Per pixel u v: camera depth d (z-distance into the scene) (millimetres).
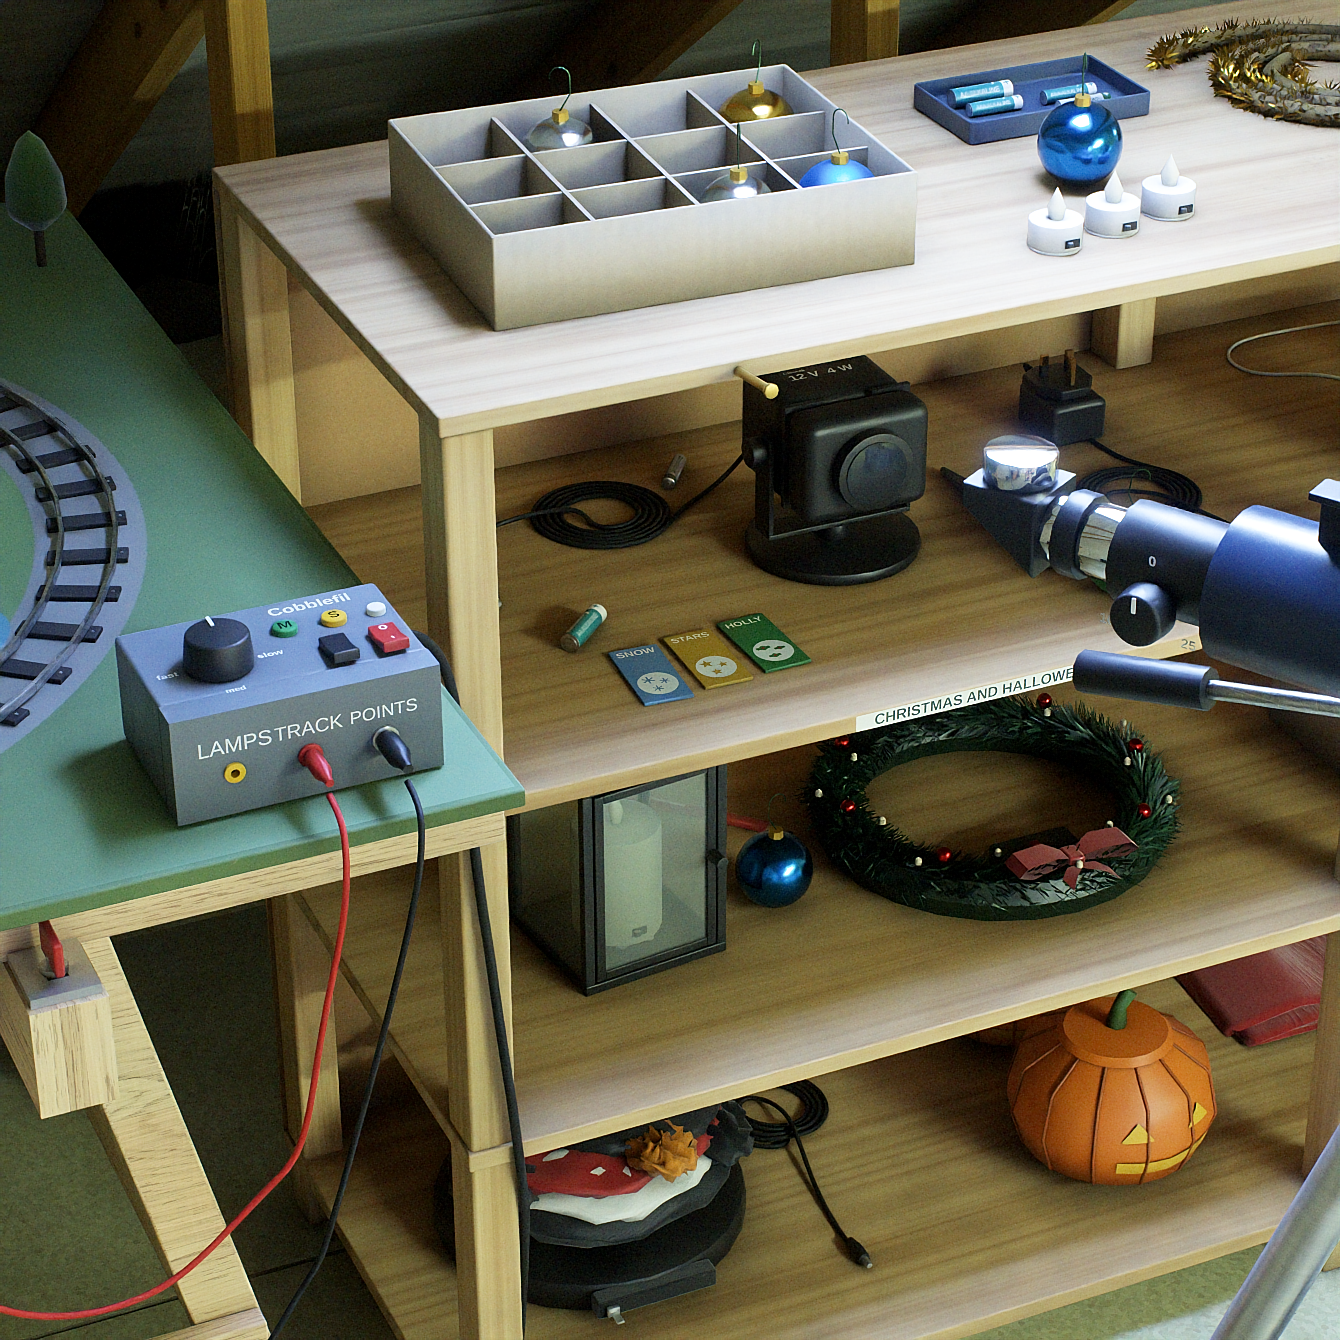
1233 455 2649
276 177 2407
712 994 2510
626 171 2322
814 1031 2470
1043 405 2656
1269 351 2816
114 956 2043
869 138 2294
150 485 2301
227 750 1916
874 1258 2698
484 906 2243
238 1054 3054
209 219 4281
